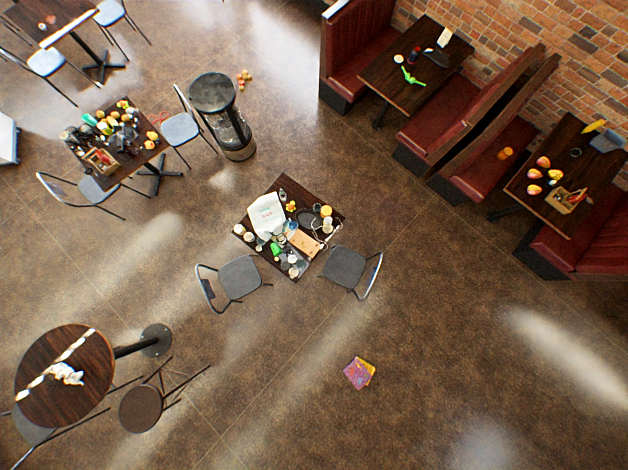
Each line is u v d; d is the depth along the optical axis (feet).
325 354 8.839
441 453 8.187
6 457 8.043
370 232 9.877
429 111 9.447
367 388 8.605
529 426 8.390
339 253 8.188
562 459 8.182
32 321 8.994
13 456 8.051
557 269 8.598
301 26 12.227
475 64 9.305
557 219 7.473
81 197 10.092
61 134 7.509
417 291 9.371
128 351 7.369
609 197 8.722
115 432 8.232
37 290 9.243
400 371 8.737
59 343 5.680
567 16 6.838
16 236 9.699
